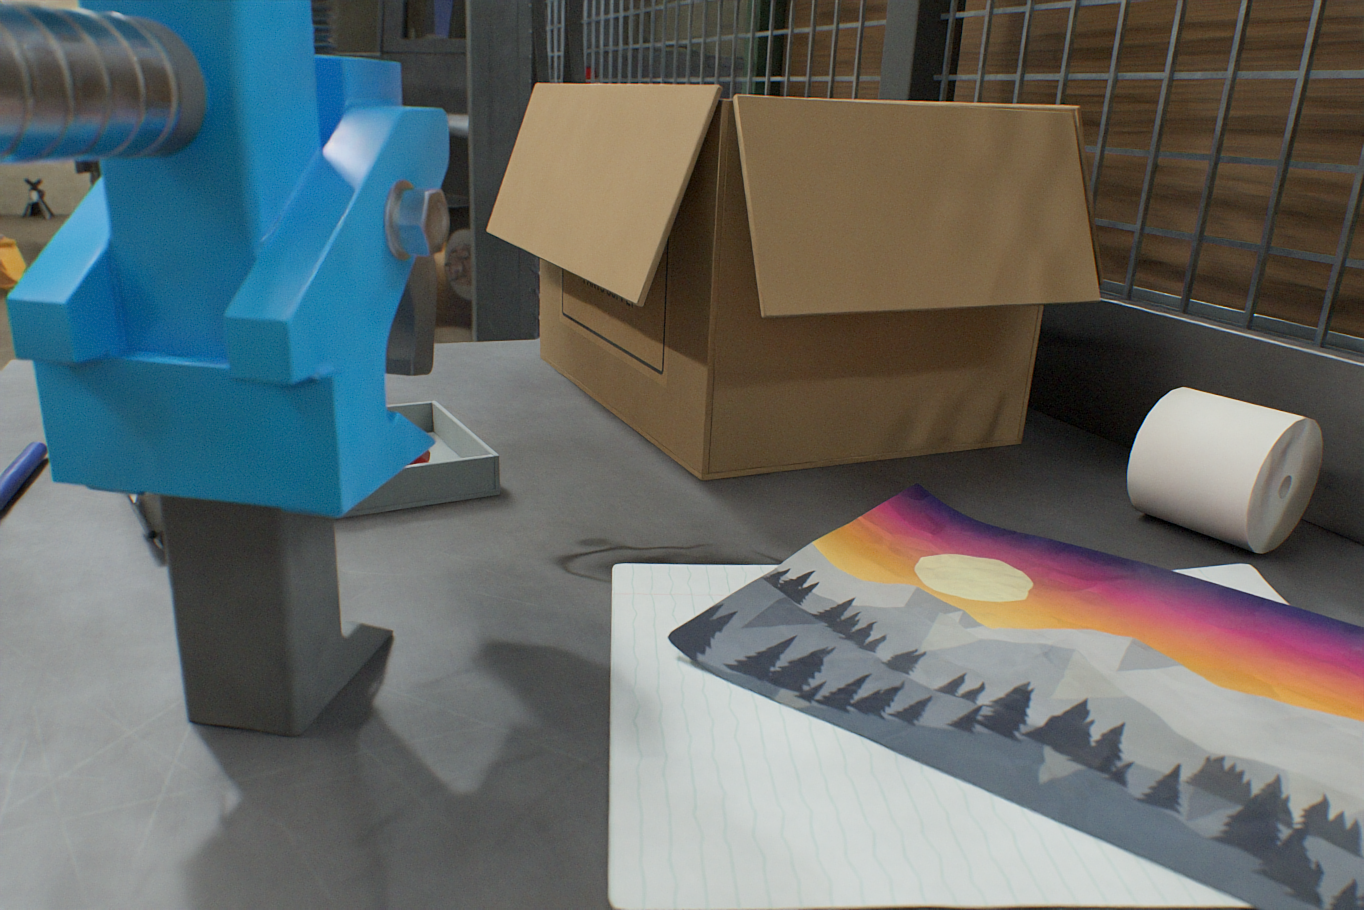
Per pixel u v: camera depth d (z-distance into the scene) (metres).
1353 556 0.513
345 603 0.418
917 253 0.540
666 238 0.518
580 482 0.562
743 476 0.583
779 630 0.407
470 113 2.221
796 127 0.518
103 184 0.278
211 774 0.311
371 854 0.281
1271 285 0.738
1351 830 0.308
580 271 0.598
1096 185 0.748
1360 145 0.671
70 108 0.215
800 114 0.519
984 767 0.329
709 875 0.278
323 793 0.305
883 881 0.278
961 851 0.291
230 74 0.262
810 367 0.579
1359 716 0.367
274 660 0.321
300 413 0.282
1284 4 0.712
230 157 0.269
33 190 8.245
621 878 0.275
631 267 0.539
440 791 0.308
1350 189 0.680
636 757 0.327
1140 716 0.362
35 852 0.276
